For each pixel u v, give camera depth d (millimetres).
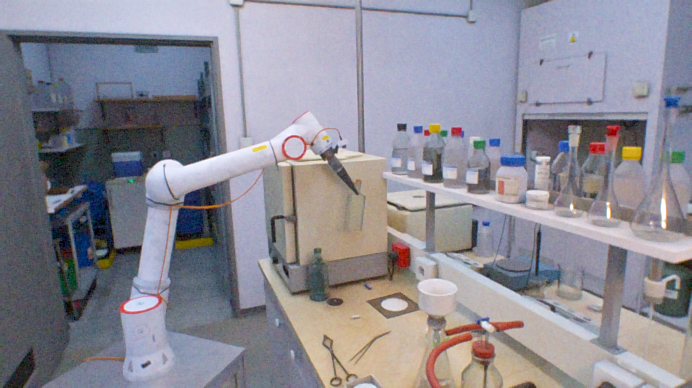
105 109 4663
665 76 2511
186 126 5020
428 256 1452
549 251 3449
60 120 4516
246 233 2942
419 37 3206
